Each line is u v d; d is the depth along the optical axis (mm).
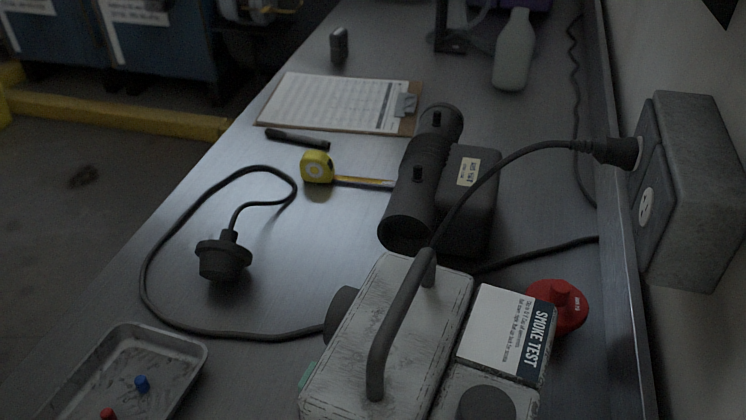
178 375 649
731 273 447
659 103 538
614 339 641
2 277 2016
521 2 1494
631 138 557
